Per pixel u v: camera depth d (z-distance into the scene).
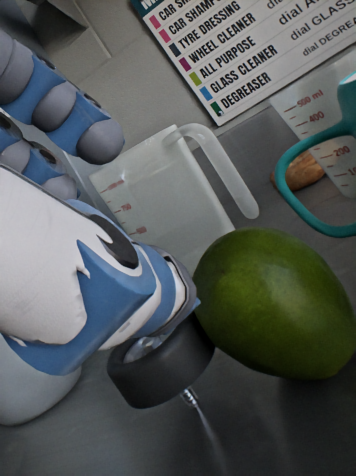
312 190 0.451
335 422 0.167
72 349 0.079
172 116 0.704
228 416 0.193
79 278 0.075
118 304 0.075
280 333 0.168
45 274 0.071
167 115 0.708
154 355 0.196
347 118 0.218
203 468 0.176
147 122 0.724
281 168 0.243
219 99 0.660
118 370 0.207
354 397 0.173
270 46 0.620
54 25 0.796
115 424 0.240
